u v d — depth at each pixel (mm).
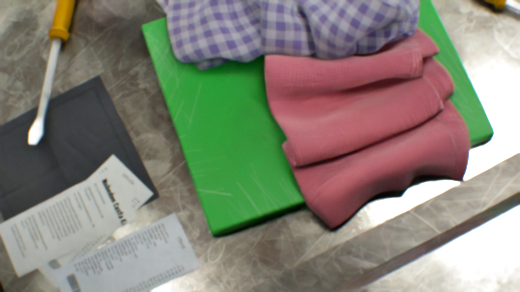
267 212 894
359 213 908
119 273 900
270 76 911
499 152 921
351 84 909
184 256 903
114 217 922
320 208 885
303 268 841
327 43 887
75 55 996
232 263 898
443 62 941
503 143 924
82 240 914
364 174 876
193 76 954
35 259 910
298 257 895
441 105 898
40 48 1003
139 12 1011
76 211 925
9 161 954
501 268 799
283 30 900
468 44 969
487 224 815
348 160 898
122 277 899
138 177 937
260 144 921
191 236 911
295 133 890
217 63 947
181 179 934
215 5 939
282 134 923
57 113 971
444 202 853
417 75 911
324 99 929
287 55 923
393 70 900
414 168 878
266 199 899
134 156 946
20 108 977
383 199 911
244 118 933
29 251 914
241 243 905
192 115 938
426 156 876
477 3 987
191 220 917
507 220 815
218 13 936
